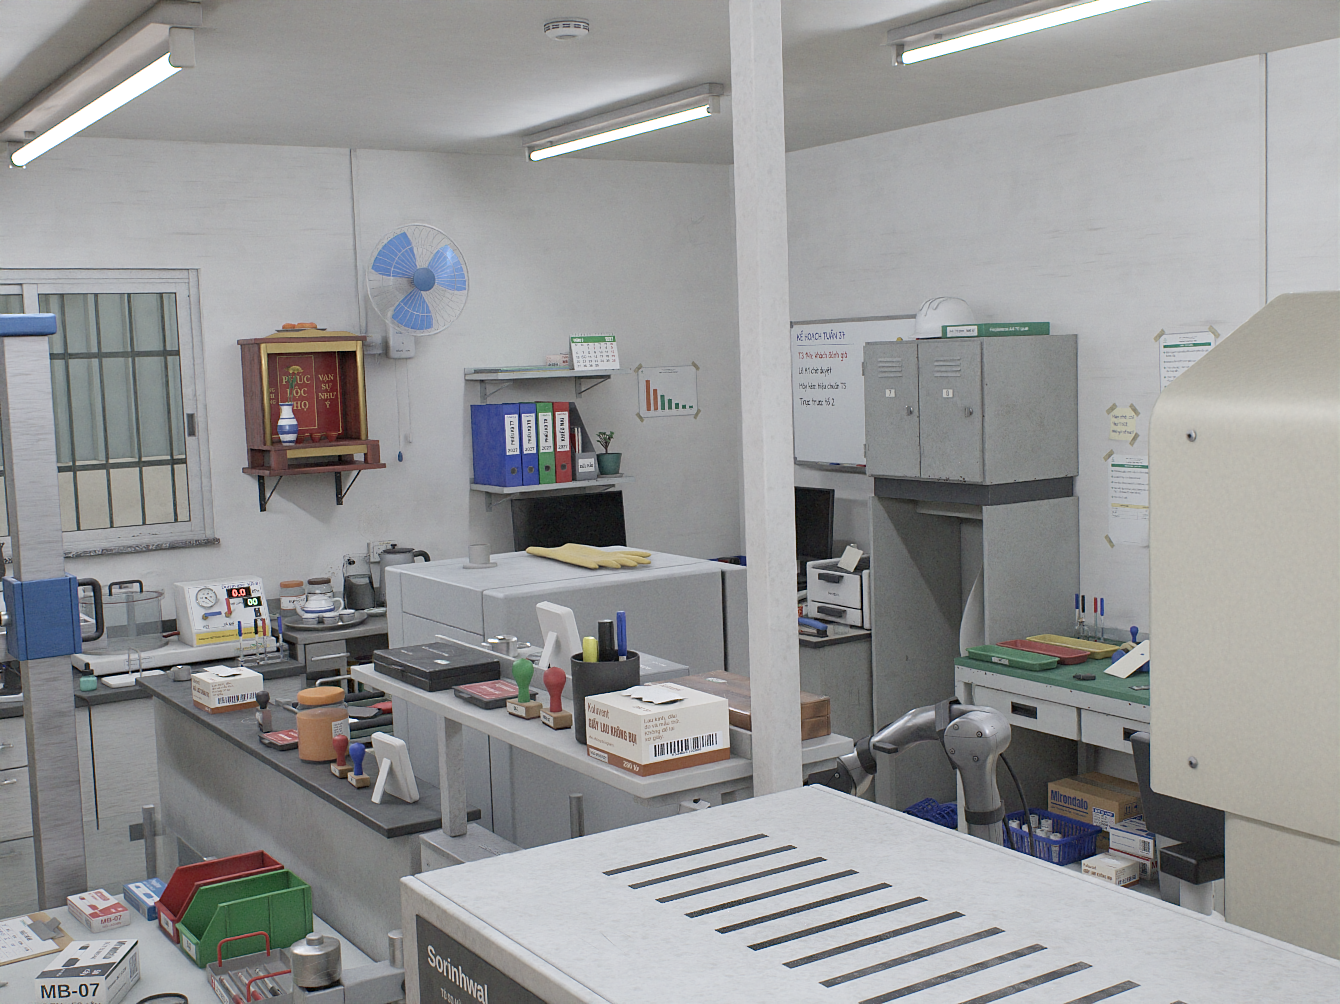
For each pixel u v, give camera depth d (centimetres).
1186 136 484.9
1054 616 530.2
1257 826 129.3
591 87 477.5
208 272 567.0
